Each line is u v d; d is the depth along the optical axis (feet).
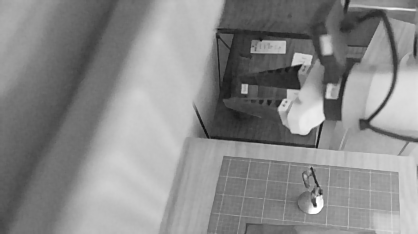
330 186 1.928
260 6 1.414
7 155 0.252
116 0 0.451
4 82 0.239
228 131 2.420
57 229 0.317
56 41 0.287
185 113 0.415
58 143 0.357
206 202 1.905
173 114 0.377
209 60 2.455
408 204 1.887
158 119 0.339
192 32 0.409
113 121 0.280
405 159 2.007
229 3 1.423
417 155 5.282
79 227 0.241
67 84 0.324
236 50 2.750
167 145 0.369
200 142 2.072
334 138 2.629
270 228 1.826
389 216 1.848
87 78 0.394
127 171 0.289
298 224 1.834
